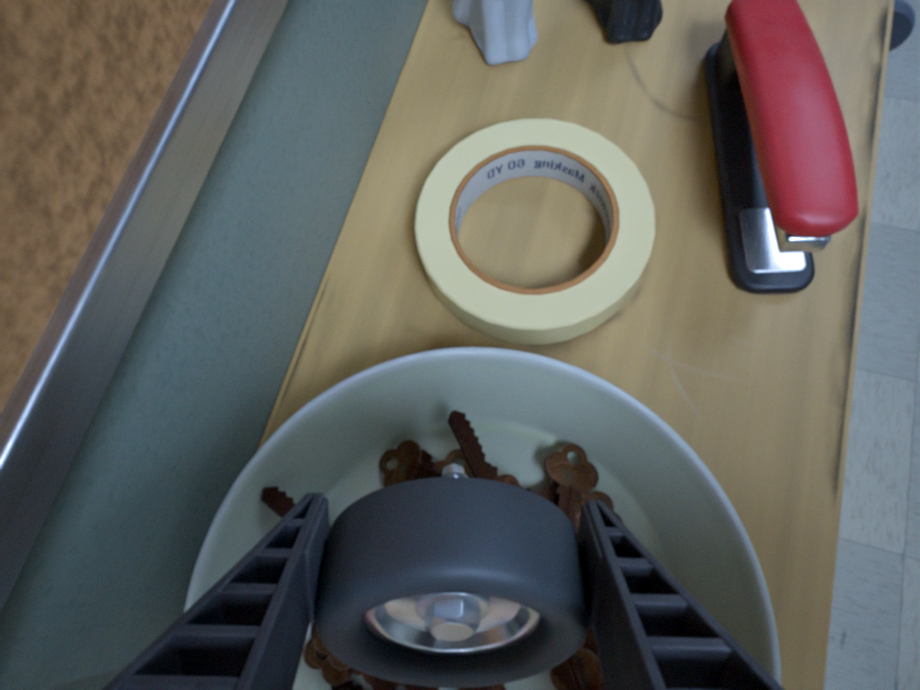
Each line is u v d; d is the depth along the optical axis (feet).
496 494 0.430
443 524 0.408
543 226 1.072
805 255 0.990
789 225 0.852
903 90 4.341
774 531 0.888
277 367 0.991
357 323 1.041
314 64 0.873
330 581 0.425
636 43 1.180
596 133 1.033
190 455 0.805
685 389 0.963
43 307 0.477
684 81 1.144
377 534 0.417
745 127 1.073
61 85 0.446
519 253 1.059
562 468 0.888
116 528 0.693
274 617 0.362
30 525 0.491
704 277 1.019
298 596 0.416
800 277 0.979
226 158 0.725
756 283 0.981
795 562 0.873
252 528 0.840
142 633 0.797
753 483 0.911
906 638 3.286
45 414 0.478
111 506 0.676
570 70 1.172
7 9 0.396
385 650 0.485
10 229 0.434
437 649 0.498
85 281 0.494
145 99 0.527
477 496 0.425
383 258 1.076
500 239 1.070
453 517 0.412
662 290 1.017
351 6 0.940
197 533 0.871
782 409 0.942
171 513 0.794
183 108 0.547
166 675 0.348
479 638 0.498
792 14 0.985
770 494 0.904
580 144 1.028
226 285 0.790
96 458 0.634
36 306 0.471
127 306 0.537
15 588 0.572
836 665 3.271
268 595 0.384
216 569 0.796
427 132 1.153
